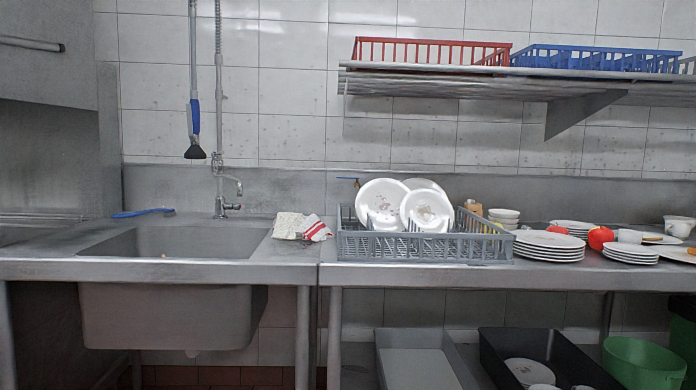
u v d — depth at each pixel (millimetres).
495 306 1930
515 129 1820
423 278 1055
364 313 1907
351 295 1892
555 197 1834
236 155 1783
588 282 1076
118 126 1699
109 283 1112
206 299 1131
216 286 1126
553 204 1838
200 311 1136
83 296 1117
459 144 1818
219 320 1143
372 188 1477
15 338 1173
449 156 1823
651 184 1845
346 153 1802
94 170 1584
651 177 1875
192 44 1315
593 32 1776
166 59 1717
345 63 1201
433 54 1760
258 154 1789
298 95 1760
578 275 1072
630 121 1836
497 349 1735
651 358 1490
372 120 1788
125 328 1135
